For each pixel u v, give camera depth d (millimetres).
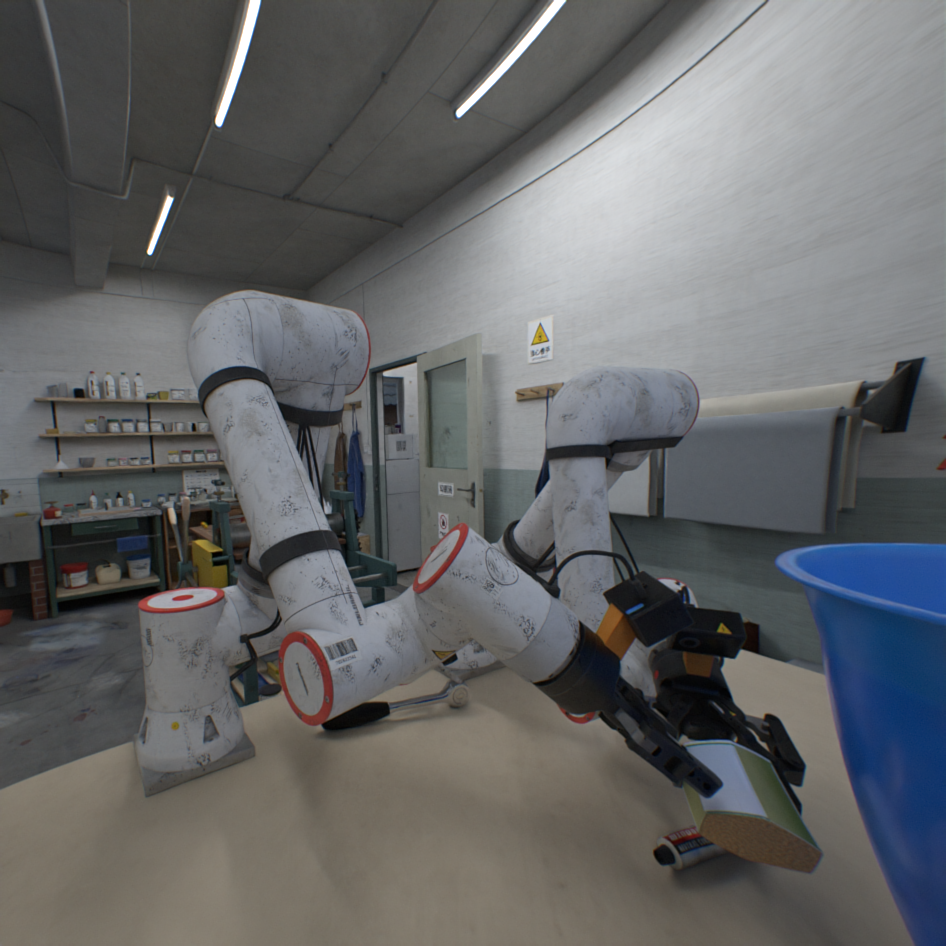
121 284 5031
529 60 2613
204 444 5538
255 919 508
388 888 530
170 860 581
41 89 2871
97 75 2349
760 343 2193
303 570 475
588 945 483
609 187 2700
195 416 5470
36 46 2654
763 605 2261
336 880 541
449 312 3852
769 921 529
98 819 653
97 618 4379
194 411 5461
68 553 4964
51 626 4233
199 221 4119
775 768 539
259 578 773
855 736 382
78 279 4694
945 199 1904
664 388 753
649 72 2549
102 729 2624
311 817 630
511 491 3456
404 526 5424
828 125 2085
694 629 576
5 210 4081
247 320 582
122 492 5163
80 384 4913
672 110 2460
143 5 2374
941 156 1921
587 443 709
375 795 664
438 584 451
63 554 4944
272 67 2572
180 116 2908
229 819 634
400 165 3393
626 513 2543
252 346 581
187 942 498
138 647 3688
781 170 2157
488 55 2557
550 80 2745
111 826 639
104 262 4287
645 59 2568
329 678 426
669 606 452
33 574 4359
